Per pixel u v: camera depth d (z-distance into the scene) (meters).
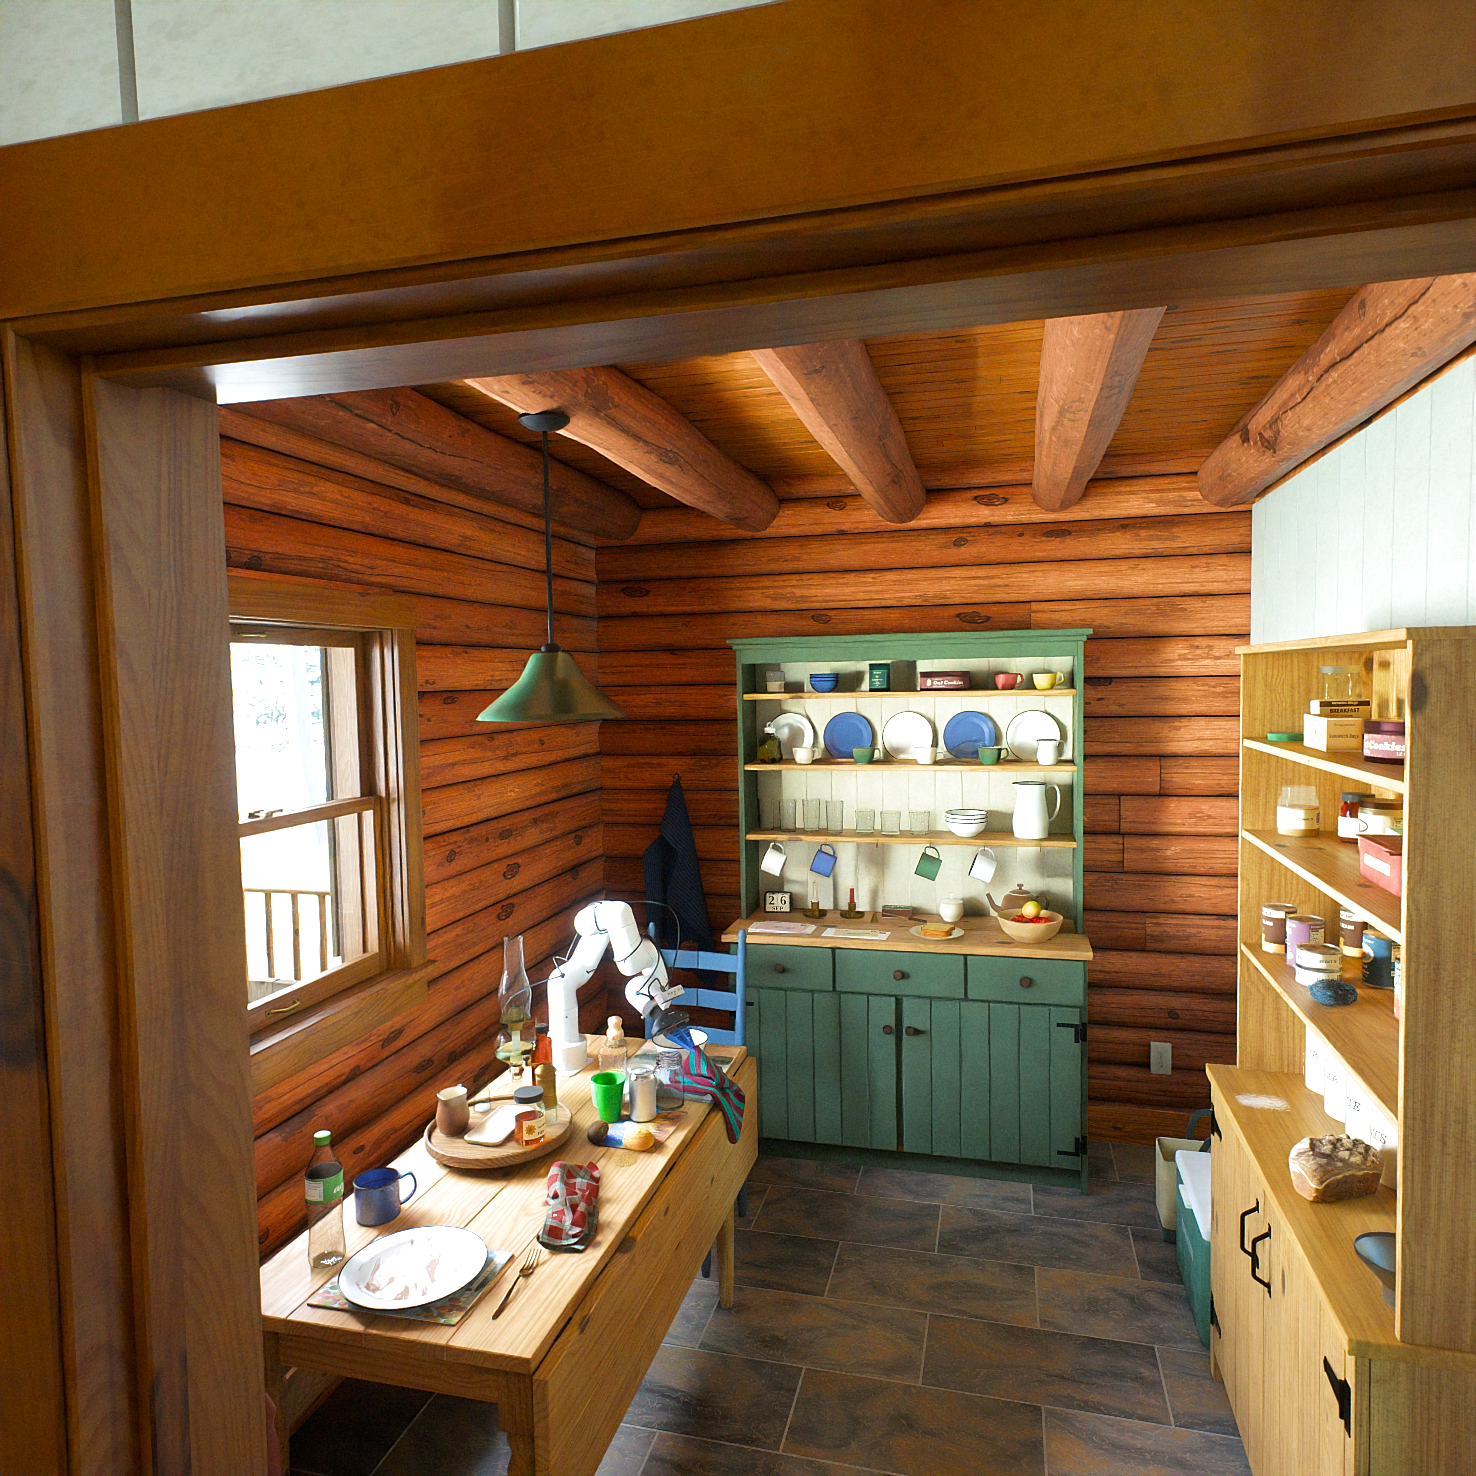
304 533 2.574
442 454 2.822
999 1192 3.578
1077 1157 3.524
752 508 3.789
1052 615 3.890
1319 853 2.189
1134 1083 3.923
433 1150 2.261
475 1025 3.392
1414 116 0.358
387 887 2.958
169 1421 0.607
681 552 4.260
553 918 4.009
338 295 0.478
